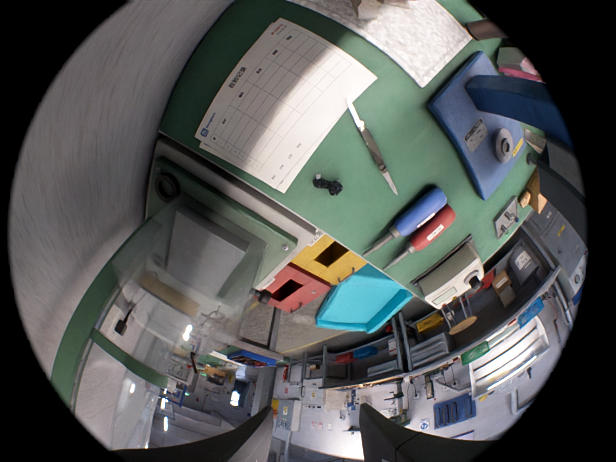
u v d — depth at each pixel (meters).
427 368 1.098
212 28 0.108
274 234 0.286
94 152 0.101
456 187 0.220
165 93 0.160
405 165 0.217
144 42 0.054
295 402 2.696
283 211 0.298
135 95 0.110
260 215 0.291
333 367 2.893
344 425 1.715
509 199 0.199
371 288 1.468
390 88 0.157
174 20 0.055
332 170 0.237
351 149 0.216
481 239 0.270
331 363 2.924
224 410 6.367
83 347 0.077
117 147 0.140
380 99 0.169
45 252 0.052
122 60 0.051
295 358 3.370
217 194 0.258
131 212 0.262
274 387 3.763
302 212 0.282
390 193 0.247
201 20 0.083
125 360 0.120
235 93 0.177
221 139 0.217
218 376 7.892
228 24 0.107
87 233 0.142
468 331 1.338
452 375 1.142
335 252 1.019
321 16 0.102
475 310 1.404
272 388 3.744
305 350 2.920
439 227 0.234
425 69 0.123
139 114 0.142
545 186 0.054
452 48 0.080
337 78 0.159
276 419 2.570
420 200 0.231
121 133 0.132
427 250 0.304
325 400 1.942
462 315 1.548
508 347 0.649
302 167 0.239
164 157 0.230
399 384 1.577
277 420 2.528
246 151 0.227
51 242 0.064
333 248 1.062
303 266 0.813
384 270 0.319
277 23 0.111
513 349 0.569
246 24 0.111
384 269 0.317
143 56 0.071
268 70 0.158
